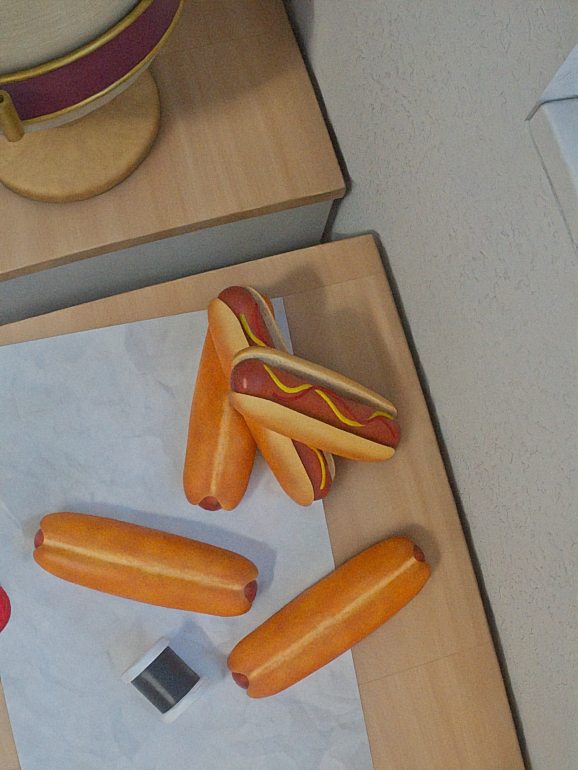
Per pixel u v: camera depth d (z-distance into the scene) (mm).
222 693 508
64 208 598
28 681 499
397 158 507
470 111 378
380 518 540
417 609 530
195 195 607
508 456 451
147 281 716
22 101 422
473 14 341
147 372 547
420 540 539
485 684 522
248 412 445
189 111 621
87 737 495
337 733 508
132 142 592
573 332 337
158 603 493
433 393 565
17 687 498
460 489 556
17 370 540
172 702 470
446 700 518
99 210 599
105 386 543
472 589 535
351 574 503
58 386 540
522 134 333
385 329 566
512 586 492
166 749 498
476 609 532
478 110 369
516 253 374
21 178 580
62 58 402
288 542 532
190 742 500
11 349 542
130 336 551
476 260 426
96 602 514
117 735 497
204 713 505
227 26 640
